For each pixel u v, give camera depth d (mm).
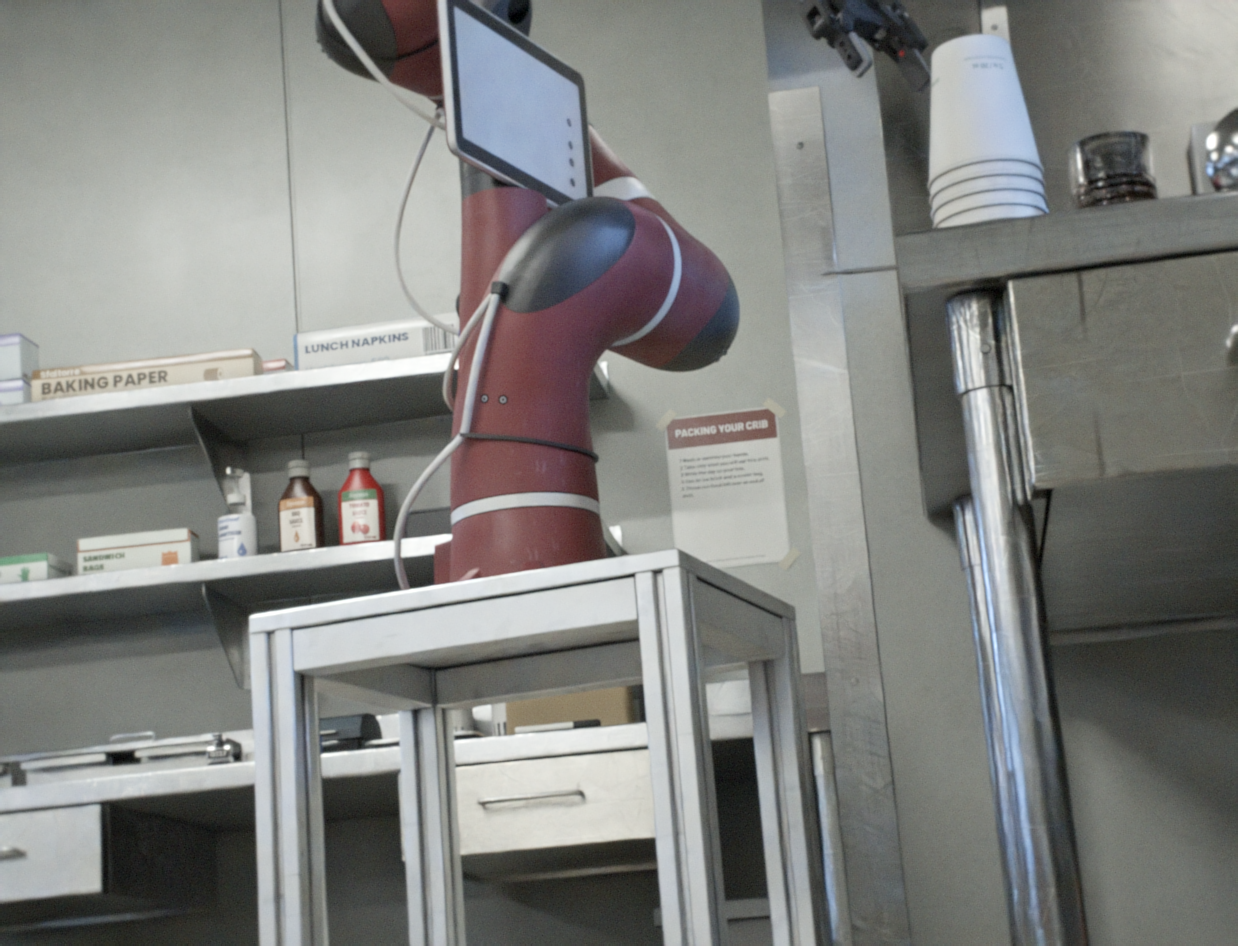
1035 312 1500
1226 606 2008
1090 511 1599
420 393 4352
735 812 4258
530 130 2191
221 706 4452
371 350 4333
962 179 1788
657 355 2203
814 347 2251
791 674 2111
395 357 4321
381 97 4695
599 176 2313
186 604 4452
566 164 2244
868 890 2126
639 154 4583
